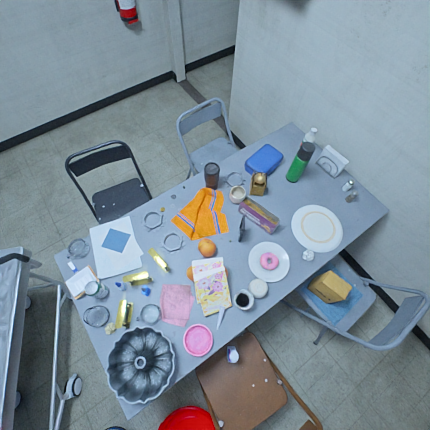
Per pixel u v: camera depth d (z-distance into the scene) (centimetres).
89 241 119.0
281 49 139.3
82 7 186.5
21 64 191.0
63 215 205.2
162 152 236.2
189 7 233.5
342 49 111.8
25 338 164.9
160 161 231.5
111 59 228.2
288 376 159.5
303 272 115.0
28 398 150.6
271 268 112.1
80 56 211.1
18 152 232.7
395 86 102.1
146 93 271.7
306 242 119.8
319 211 127.3
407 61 94.2
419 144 106.2
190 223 122.4
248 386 118.8
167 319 104.6
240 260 116.8
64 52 201.9
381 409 152.9
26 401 149.9
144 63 250.2
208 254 111.3
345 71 116.0
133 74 252.4
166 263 104.8
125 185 166.4
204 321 104.9
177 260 116.1
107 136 243.5
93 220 203.9
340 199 132.6
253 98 183.6
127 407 91.2
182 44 248.3
